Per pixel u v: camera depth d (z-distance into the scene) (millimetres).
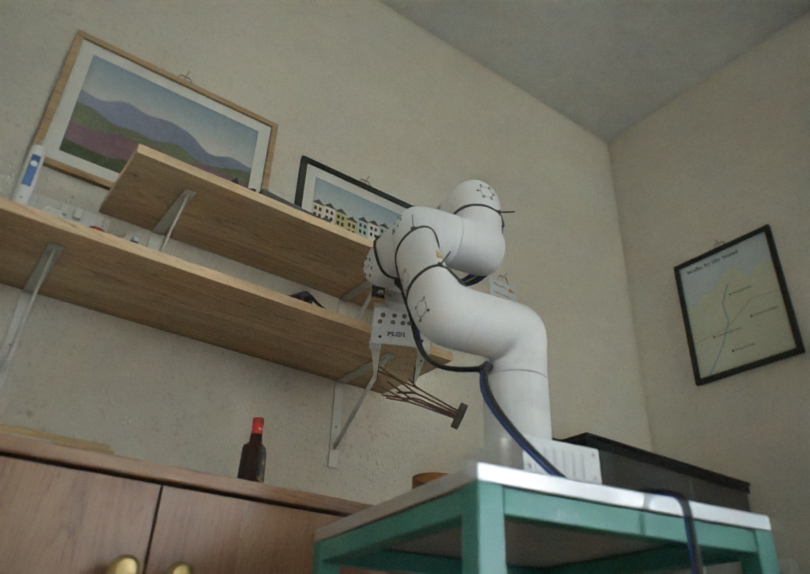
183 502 876
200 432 1378
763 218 2184
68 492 804
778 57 2338
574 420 2063
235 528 901
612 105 2696
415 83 2259
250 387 1481
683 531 664
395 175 2024
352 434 1586
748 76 2412
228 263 1571
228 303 1304
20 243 1147
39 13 1538
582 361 2199
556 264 2324
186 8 1800
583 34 2412
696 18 2340
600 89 2627
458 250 1026
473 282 1195
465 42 2458
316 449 1516
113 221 1447
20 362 1235
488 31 2414
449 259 1033
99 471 839
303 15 2063
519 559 915
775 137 2246
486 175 2289
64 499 799
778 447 1915
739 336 2109
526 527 739
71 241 1136
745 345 2084
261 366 1517
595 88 2624
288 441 1484
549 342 2139
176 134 1617
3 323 1244
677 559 781
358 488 1540
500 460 759
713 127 2462
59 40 1541
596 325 2321
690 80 2575
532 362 859
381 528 714
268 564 908
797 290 2019
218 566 870
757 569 694
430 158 2151
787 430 1911
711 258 2279
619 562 854
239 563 887
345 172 1907
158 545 838
